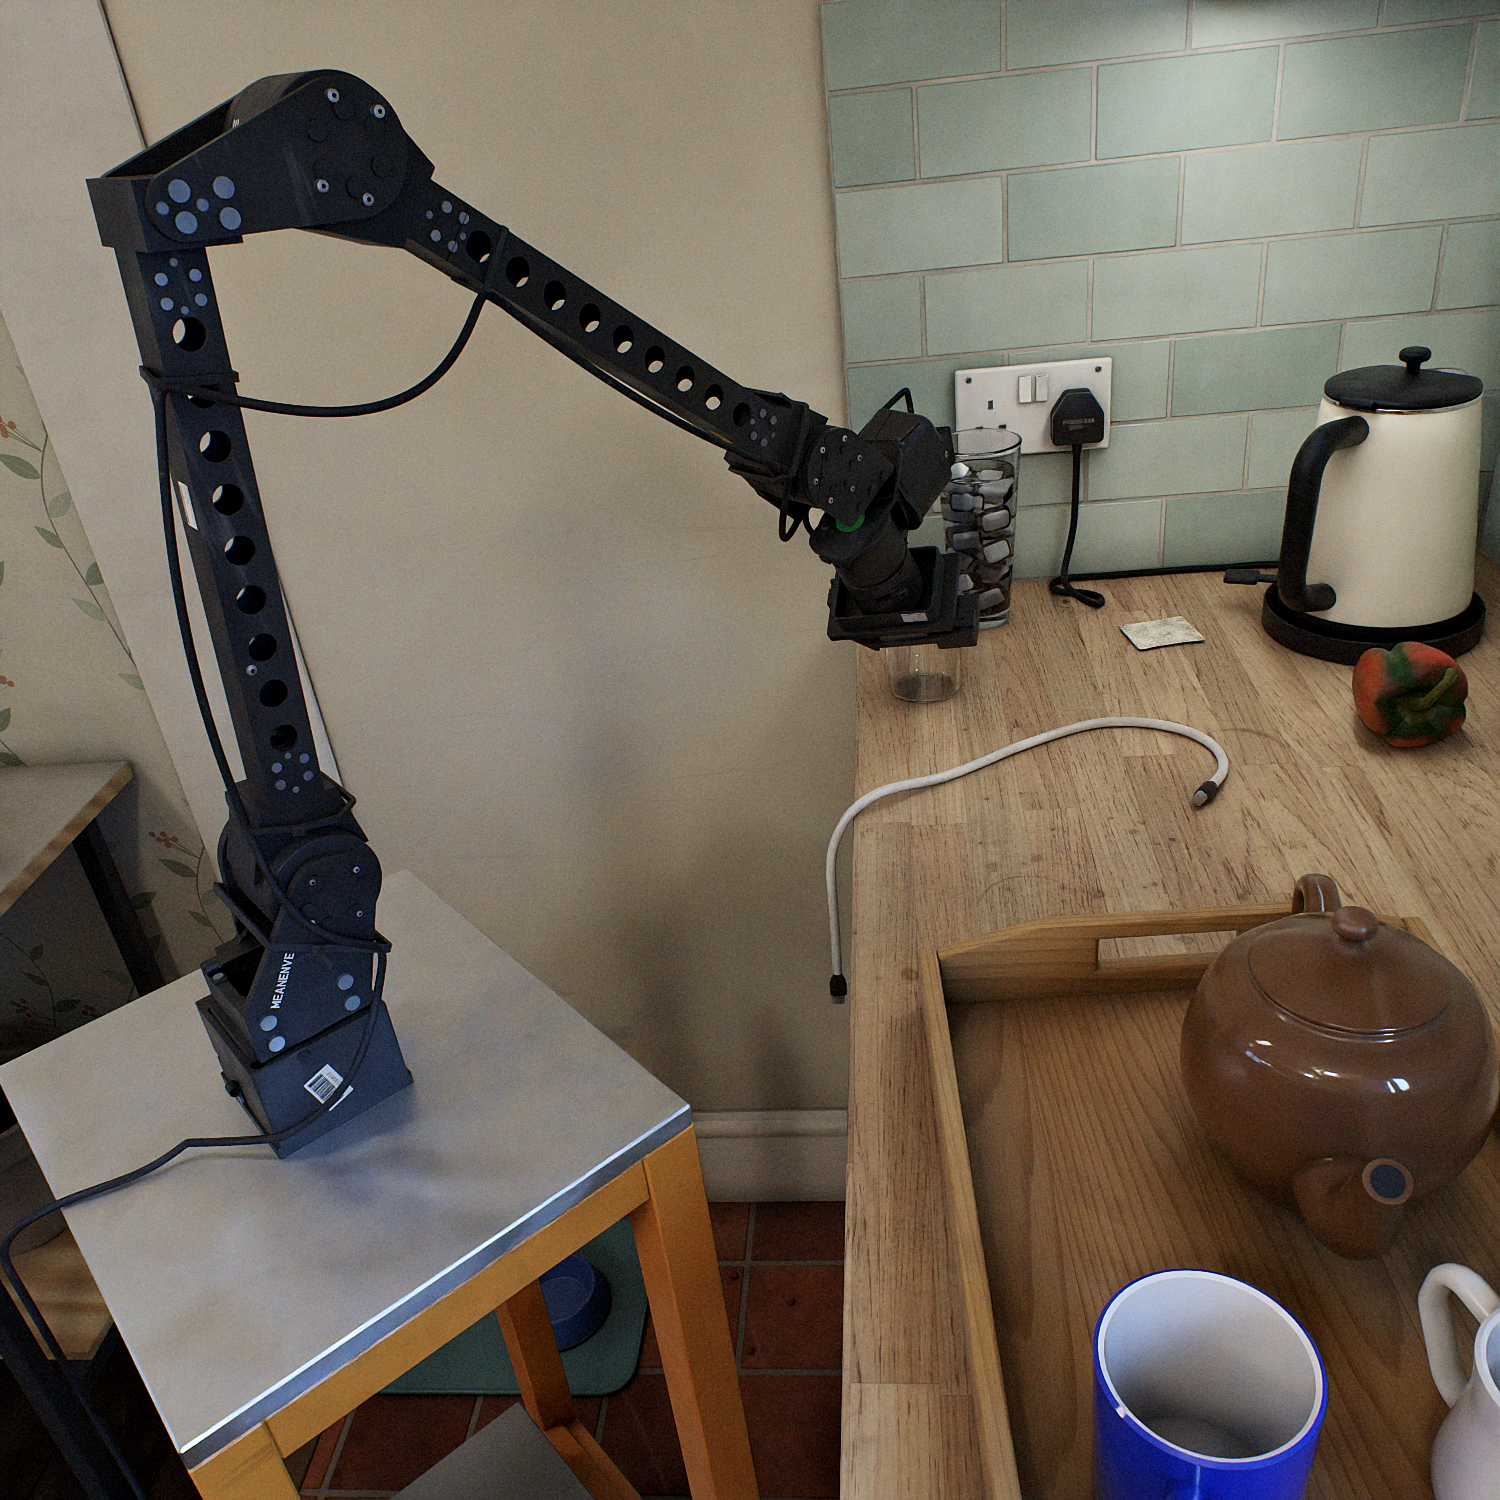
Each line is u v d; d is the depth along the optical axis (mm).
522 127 1168
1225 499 1279
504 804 1542
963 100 1122
